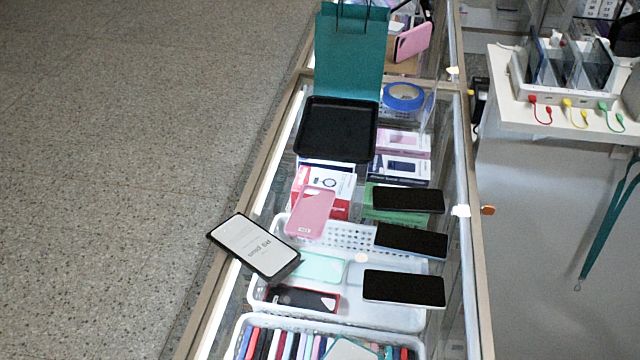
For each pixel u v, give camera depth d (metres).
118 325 1.957
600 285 1.536
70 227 2.338
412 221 1.307
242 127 2.976
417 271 1.165
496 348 1.809
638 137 1.062
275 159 1.267
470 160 1.226
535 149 1.282
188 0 4.388
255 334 0.968
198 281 2.125
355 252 1.229
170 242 2.285
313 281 1.165
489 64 1.304
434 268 1.256
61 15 4.086
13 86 3.251
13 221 2.357
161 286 2.101
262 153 1.225
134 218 2.392
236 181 2.611
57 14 4.098
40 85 3.269
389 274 0.948
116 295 2.061
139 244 2.271
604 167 1.282
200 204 2.476
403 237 1.020
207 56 3.627
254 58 3.623
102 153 2.756
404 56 1.597
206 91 3.268
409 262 1.213
